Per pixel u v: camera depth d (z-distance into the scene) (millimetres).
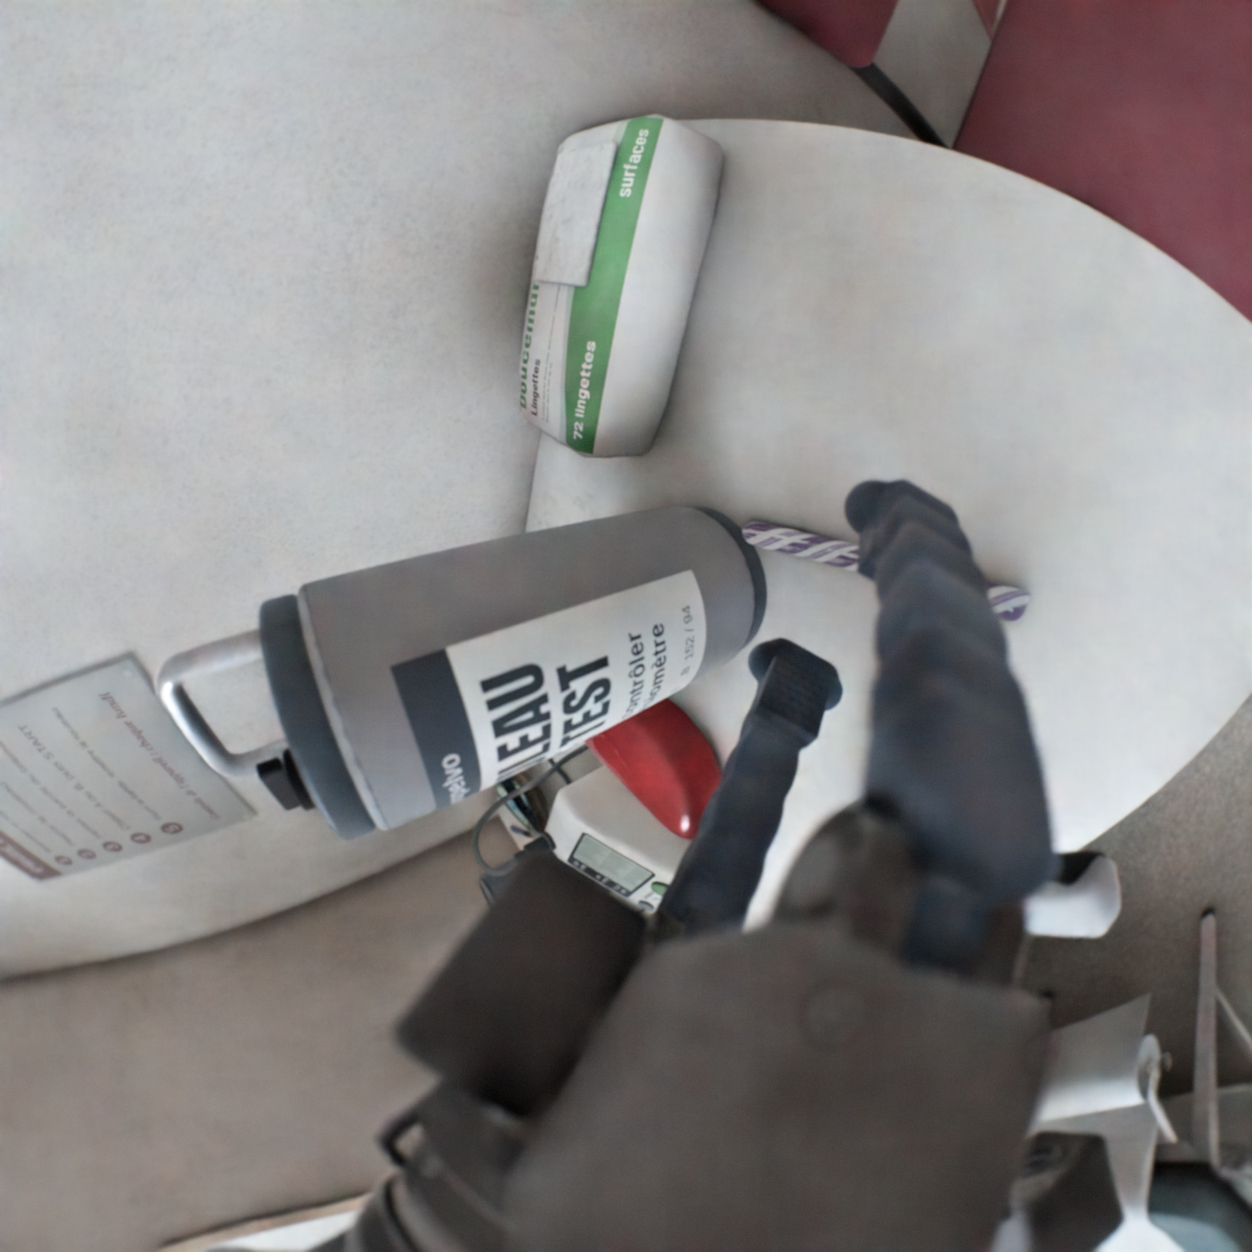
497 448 343
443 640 128
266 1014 419
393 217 183
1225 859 252
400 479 305
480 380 294
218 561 241
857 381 163
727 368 210
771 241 168
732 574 207
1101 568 108
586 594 161
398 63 110
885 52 201
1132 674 102
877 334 150
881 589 87
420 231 199
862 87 240
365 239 183
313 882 591
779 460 204
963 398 133
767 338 188
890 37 182
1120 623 104
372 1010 516
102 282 87
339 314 204
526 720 142
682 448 248
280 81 79
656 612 176
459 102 149
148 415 156
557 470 351
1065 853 70
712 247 191
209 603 251
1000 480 131
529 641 143
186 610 239
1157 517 86
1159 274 54
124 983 272
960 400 134
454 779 131
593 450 229
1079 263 79
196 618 249
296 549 281
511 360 298
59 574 145
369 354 233
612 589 168
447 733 124
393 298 218
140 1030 219
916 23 160
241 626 281
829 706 164
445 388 282
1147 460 85
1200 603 76
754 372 199
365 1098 375
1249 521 52
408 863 750
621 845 316
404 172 167
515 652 139
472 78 140
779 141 142
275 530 261
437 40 108
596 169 155
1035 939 653
